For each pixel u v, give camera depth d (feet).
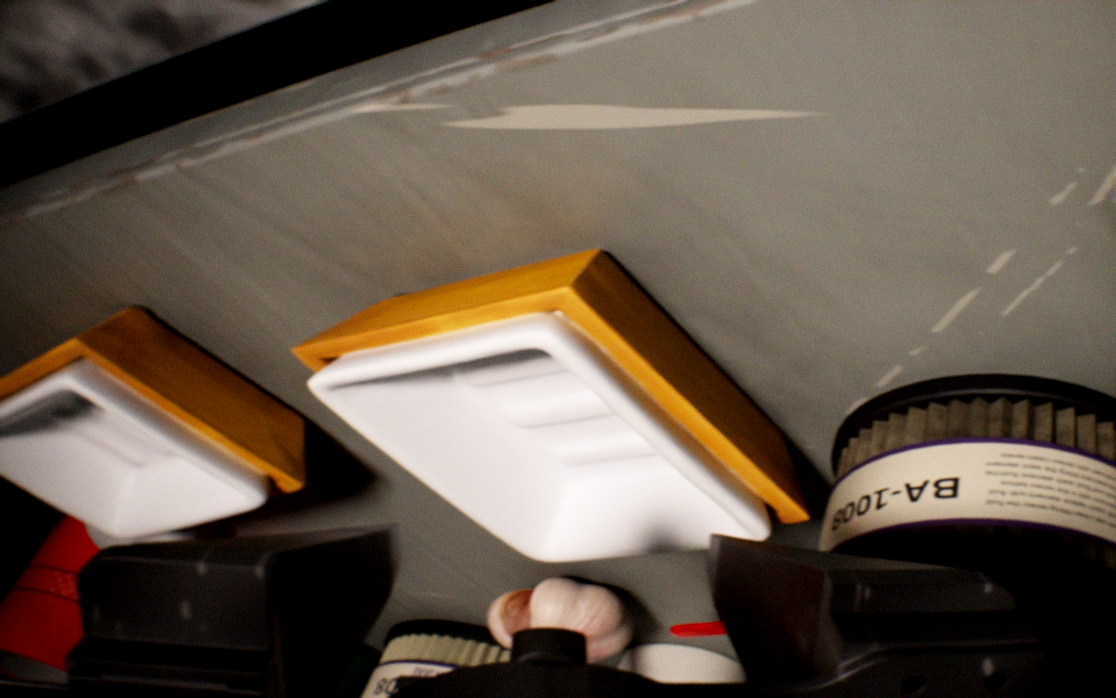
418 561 1.630
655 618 1.637
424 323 0.986
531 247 1.061
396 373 0.986
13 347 1.388
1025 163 0.892
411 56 1.025
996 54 0.821
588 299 0.939
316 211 1.075
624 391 0.964
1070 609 0.917
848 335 1.081
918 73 0.845
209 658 0.515
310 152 1.015
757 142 0.922
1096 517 0.961
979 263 0.982
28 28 1.071
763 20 0.833
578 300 0.926
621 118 0.926
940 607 0.566
